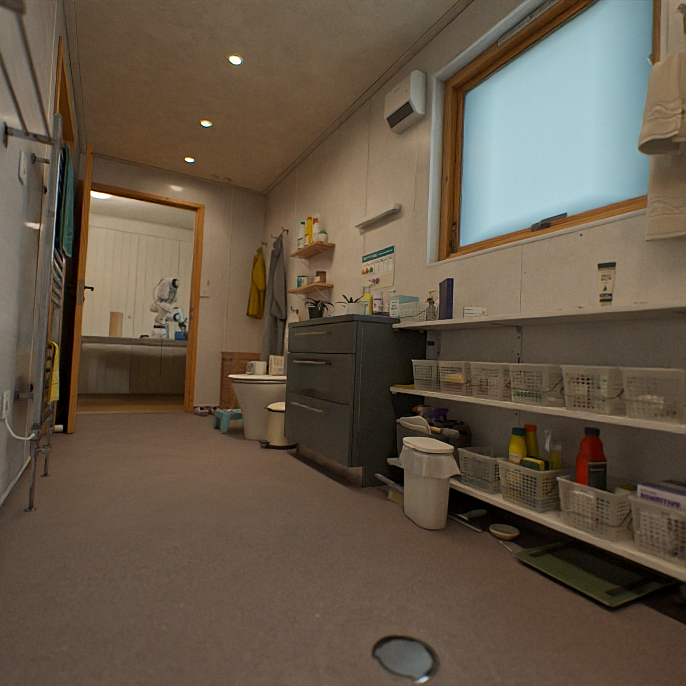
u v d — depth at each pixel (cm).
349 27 225.4
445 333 207.5
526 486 141.5
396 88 236.5
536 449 148.8
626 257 137.0
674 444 122.7
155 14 222.5
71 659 82.3
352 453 197.2
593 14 165.9
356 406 198.5
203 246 432.3
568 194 170.8
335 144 322.9
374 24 222.7
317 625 96.6
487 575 122.7
